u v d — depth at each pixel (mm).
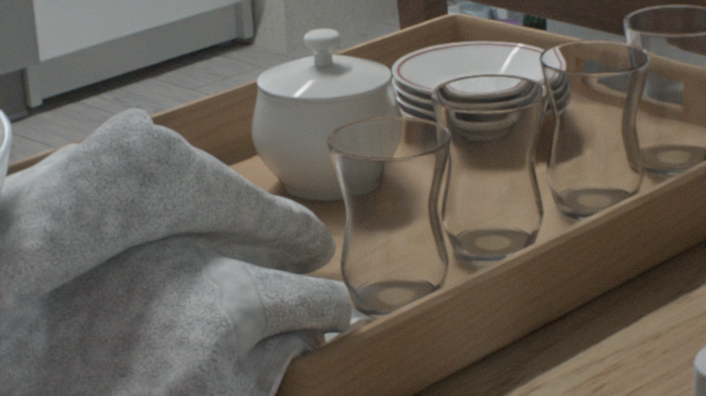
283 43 3925
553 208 1049
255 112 1077
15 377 817
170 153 830
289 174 1065
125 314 818
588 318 926
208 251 847
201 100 1140
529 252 897
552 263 909
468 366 883
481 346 883
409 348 844
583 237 923
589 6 1313
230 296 801
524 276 895
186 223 842
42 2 3499
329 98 1042
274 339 807
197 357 785
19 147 3446
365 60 1090
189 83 3761
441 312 855
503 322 891
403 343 840
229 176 859
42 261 811
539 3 1350
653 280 965
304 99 1043
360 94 1047
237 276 812
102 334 820
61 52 3559
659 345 894
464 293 864
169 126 1122
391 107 1068
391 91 1073
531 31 1246
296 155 1052
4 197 887
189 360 786
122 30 3655
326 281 824
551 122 1186
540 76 1162
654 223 966
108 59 3742
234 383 789
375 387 833
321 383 806
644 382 859
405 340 841
